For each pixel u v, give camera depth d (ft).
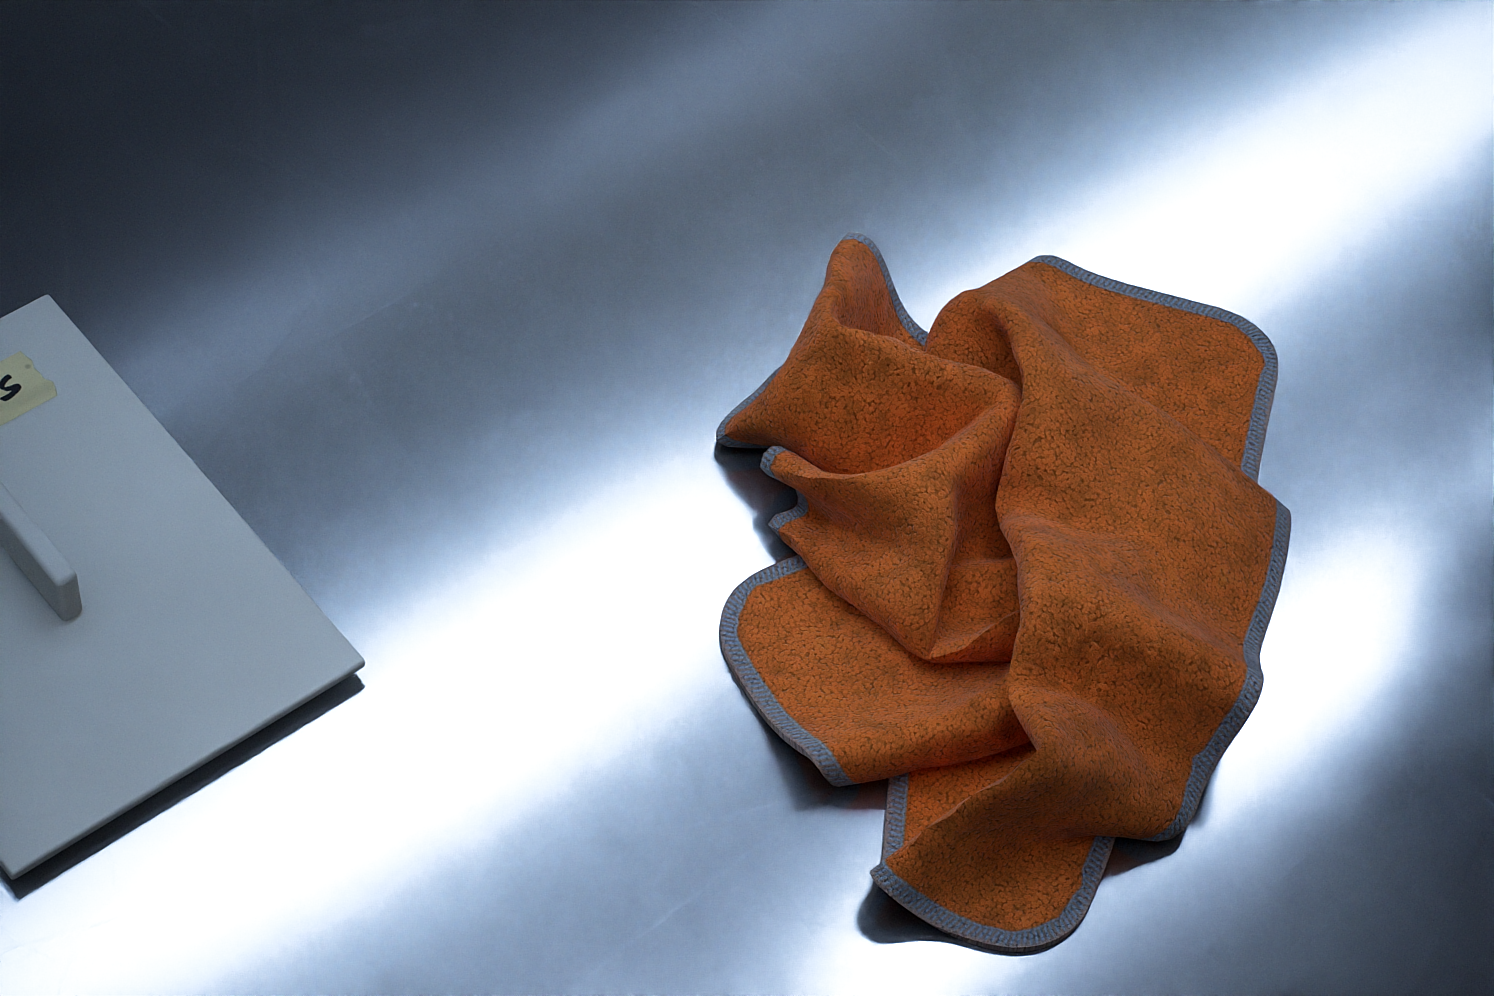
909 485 2.572
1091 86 3.019
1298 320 2.866
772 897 2.478
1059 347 2.666
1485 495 2.764
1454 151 3.004
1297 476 2.761
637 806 2.517
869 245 2.761
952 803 2.531
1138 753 2.507
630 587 2.640
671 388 2.767
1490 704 2.635
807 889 2.484
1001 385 2.647
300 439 2.705
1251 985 2.463
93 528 2.607
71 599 2.531
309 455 2.696
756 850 2.501
